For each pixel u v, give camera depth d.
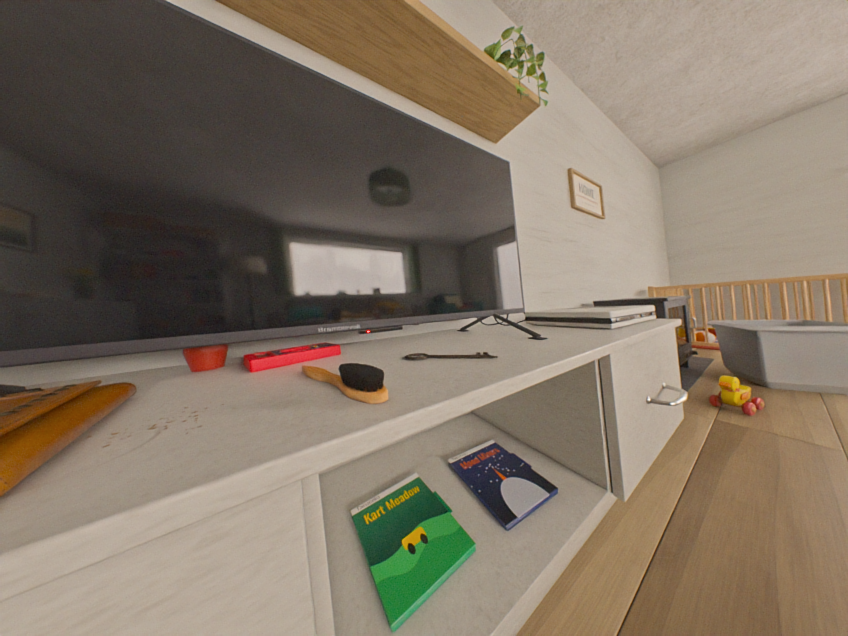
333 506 0.395
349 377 0.196
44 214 0.208
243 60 0.296
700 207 2.107
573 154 1.291
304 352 0.353
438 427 0.631
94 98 0.227
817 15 1.074
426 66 0.605
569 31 1.081
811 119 1.633
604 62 1.234
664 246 2.279
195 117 0.267
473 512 0.369
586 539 0.368
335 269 0.343
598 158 1.485
